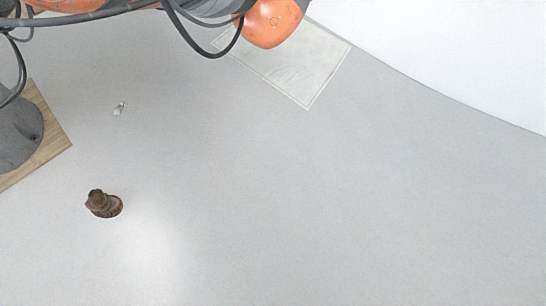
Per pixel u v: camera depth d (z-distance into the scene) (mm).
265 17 406
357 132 675
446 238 517
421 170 602
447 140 652
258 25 413
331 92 764
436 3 655
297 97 756
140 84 801
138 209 574
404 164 613
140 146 674
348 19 866
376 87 771
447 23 660
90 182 615
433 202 558
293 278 475
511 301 471
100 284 478
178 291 469
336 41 906
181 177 621
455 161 617
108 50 894
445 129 673
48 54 889
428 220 536
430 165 610
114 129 706
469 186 581
